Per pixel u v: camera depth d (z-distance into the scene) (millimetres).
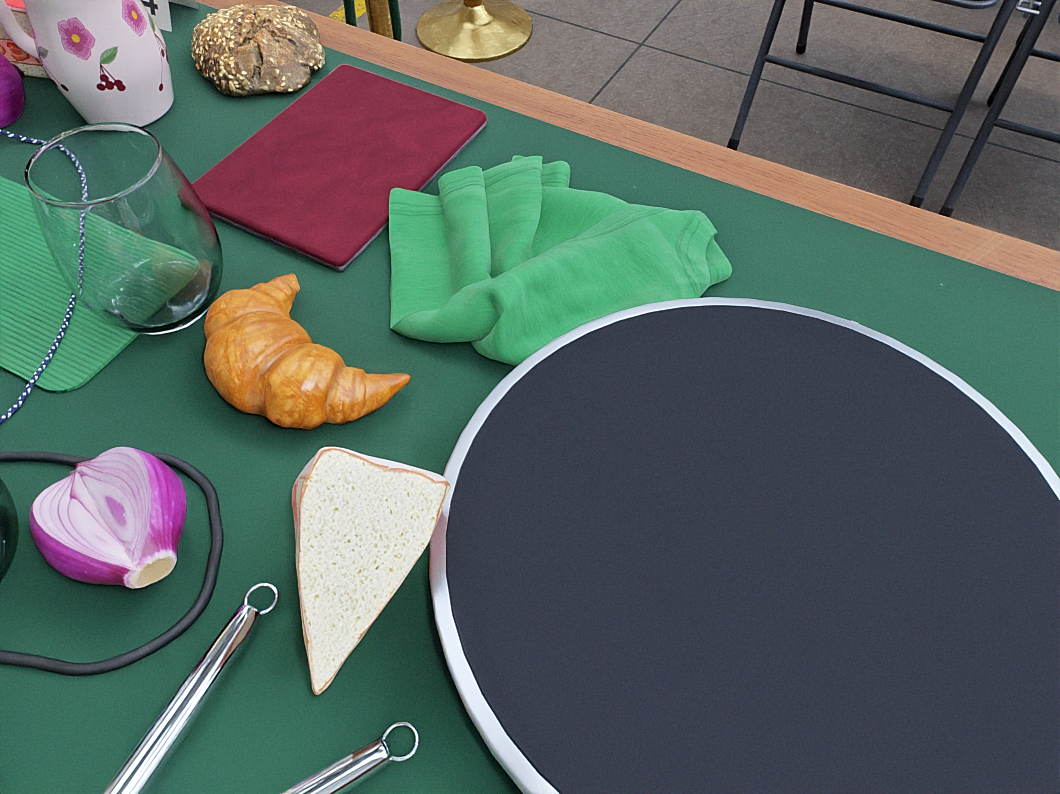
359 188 629
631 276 561
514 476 425
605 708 356
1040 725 351
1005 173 1875
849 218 623
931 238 608
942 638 372
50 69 644
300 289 583
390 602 444
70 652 431
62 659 429
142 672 424
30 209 631
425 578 452
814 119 2005
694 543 401
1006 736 348
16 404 522
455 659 371
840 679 362
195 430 513
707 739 348
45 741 406
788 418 444
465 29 2196
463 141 667
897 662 366
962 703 356
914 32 2220
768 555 397
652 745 347
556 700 358
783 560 395
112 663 422
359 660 426
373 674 422
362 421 515
